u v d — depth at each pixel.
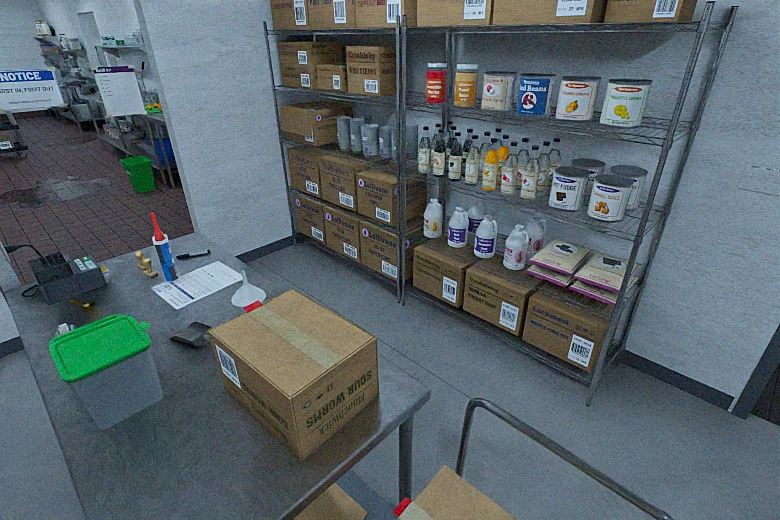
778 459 1.917
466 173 2.278
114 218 4.510
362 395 1.045
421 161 2.472
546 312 2.244
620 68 1.962
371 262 3.149
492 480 1.839
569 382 2.348
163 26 2.609
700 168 1.881
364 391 1.046
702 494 1.776
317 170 3.242
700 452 1.952
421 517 0.941
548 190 2.429
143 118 4.969
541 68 2.214
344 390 0.978
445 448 1.983
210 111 2.981
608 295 1.988
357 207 3.090
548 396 2.259
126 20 6.086
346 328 1.042
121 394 1.119
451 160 2.315
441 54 2.609
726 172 1.821
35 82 2.272
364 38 3.006
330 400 0.948
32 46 9.740
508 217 2.685
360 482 1.606
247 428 1.019
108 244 3.950
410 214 2.950
